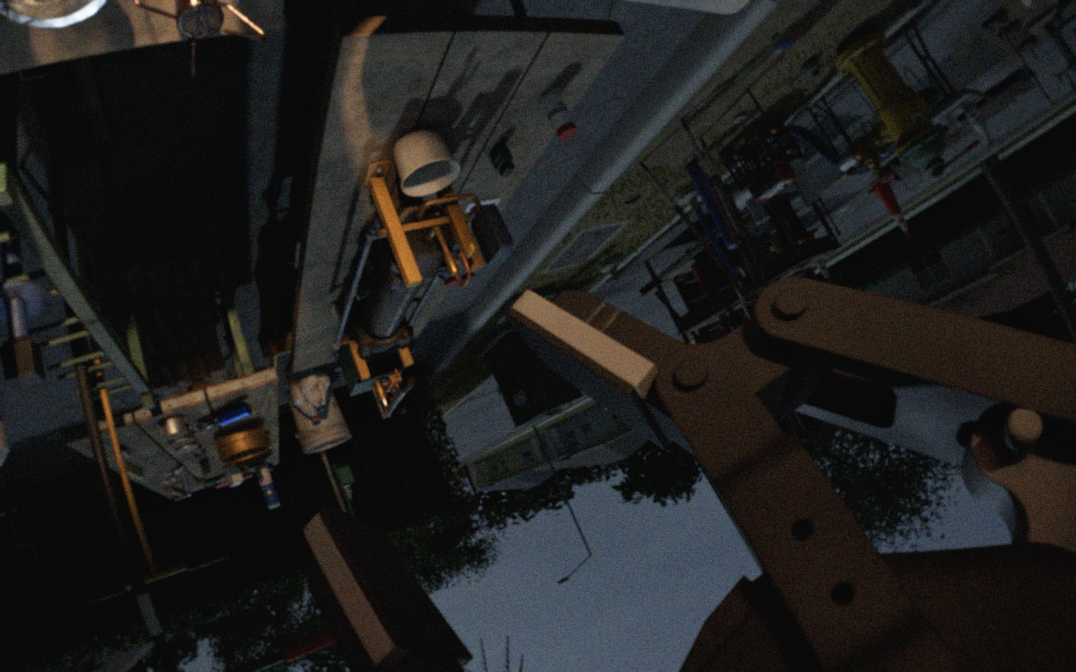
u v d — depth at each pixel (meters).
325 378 2.667
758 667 0.058
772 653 0.058
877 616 0.050
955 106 2.535
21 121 1.164
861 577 0.053
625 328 0.103
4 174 0.462
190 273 1.816
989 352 0.064
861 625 0.050
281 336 2.574
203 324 2.223
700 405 0.082
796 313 0.081
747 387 0.080
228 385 1.571
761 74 2.548
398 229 1.201
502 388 5.737
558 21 1.033
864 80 2.492
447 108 1.113
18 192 0.506
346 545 0.098
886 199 7.568
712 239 3.716
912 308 0.073
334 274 1.617
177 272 1.769
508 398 5.681
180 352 2.367
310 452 3.262
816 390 0.091
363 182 1.236
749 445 0.074
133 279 1.669
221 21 0.385
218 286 2.075
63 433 1.318
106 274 1.571
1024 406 0.057
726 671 0.059
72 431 1.331
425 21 0.891
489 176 1.467
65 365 0.931
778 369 0.084
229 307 1.832
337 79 0.897
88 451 1.458
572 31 1.036
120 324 1.883
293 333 1.979
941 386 0.065
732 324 5.217
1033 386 0.058
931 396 0.069
